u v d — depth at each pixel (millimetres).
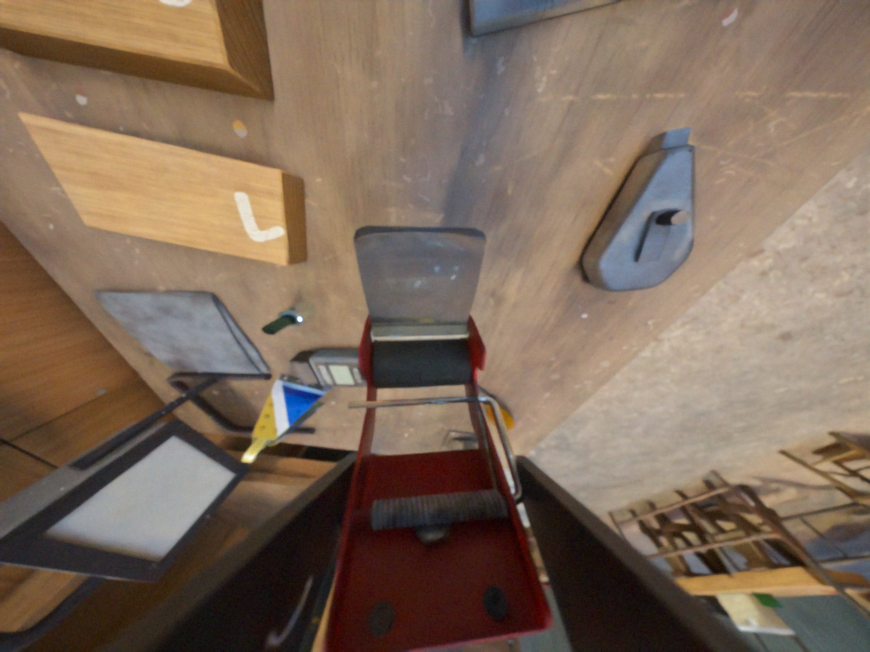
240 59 122
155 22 109
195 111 155
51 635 324
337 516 64
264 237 176
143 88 149
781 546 1957
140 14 108
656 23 121
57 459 290
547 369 284
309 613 50
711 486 2159
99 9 108
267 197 159
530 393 315
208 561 608
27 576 290
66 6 108
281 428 264
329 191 179
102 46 116
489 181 169
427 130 153
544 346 262
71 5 107
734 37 122
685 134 133
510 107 144
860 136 142
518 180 167
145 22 109
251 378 315
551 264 203
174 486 256
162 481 246
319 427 412
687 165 136
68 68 146
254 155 168
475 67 135
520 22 121
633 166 158
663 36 123
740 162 153
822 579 1562
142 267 232
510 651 3501
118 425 344
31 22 111
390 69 137
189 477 270
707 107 139
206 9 106
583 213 177
